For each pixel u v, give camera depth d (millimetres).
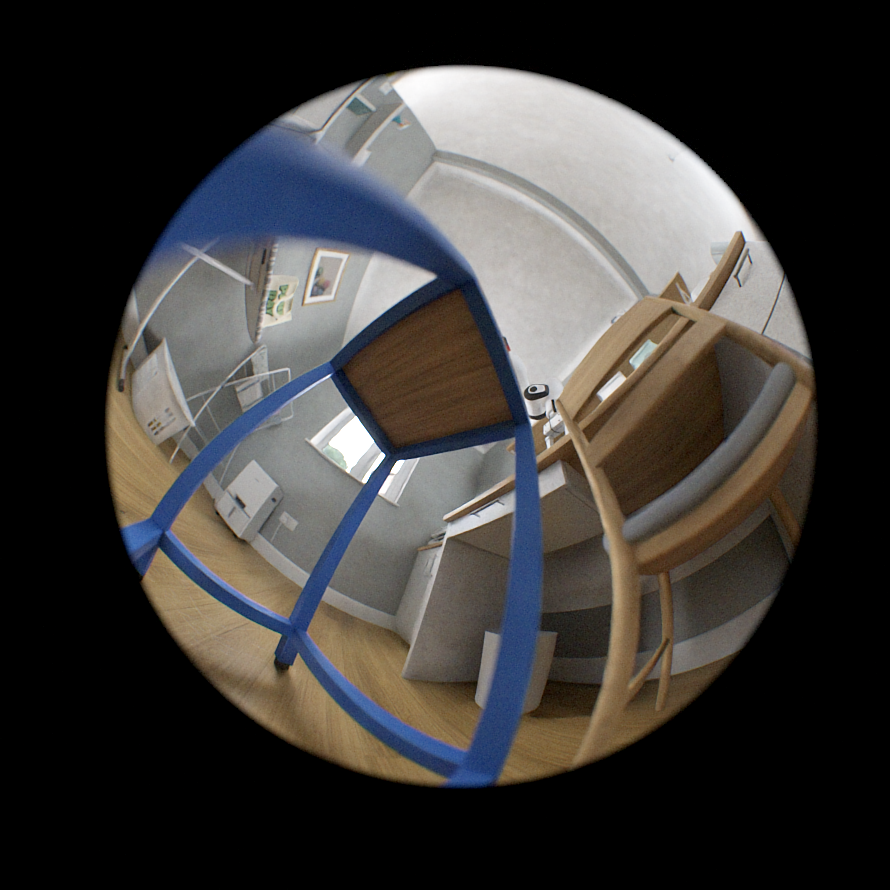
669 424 296
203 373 384
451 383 424
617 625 75
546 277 1308
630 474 419
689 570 163
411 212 61
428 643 360
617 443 220
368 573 991
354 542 1089
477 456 2551
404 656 398
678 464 344
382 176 500
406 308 308
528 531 205
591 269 1108
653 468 383
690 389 225
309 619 165
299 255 650
